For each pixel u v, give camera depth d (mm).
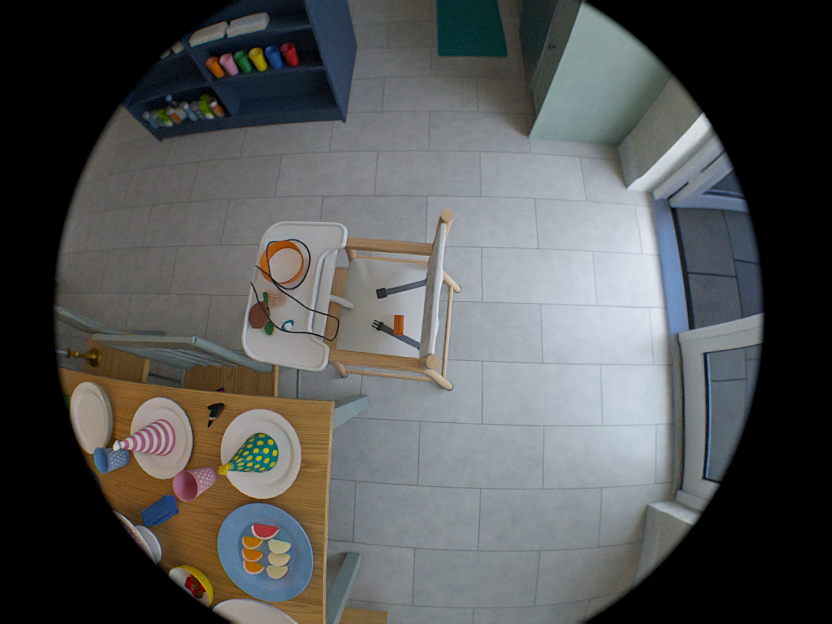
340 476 1453
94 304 1717
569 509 1361
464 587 1319
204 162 1856
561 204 1657
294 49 1383
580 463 1400
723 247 1557
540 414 1457
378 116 1836
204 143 1889
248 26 1204
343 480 1449
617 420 1426
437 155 1757
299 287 905
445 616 1293
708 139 1142
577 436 1425
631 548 1295
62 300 1748
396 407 1502
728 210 1599
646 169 1484
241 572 699
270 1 1171
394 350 1011
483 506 1391
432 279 710
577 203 1653
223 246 1726
